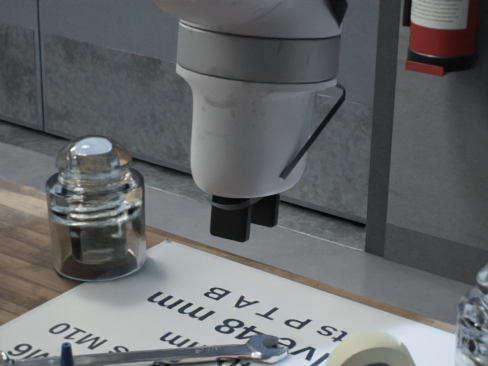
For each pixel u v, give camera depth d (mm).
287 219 3150
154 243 942
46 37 3619
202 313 828
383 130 2832
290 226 3107
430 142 2761
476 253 2770
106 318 819
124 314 825
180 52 547
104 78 3521
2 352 752
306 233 3066
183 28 541
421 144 2777
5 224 973
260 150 538
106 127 3576
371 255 2953
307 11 520
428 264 2860
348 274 2850
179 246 932
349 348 683
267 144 539
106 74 3511
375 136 2851
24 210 1001
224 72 525
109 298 847
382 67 2783
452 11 2458
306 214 3183
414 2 2508
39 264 903
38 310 829
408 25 2577
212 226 569
